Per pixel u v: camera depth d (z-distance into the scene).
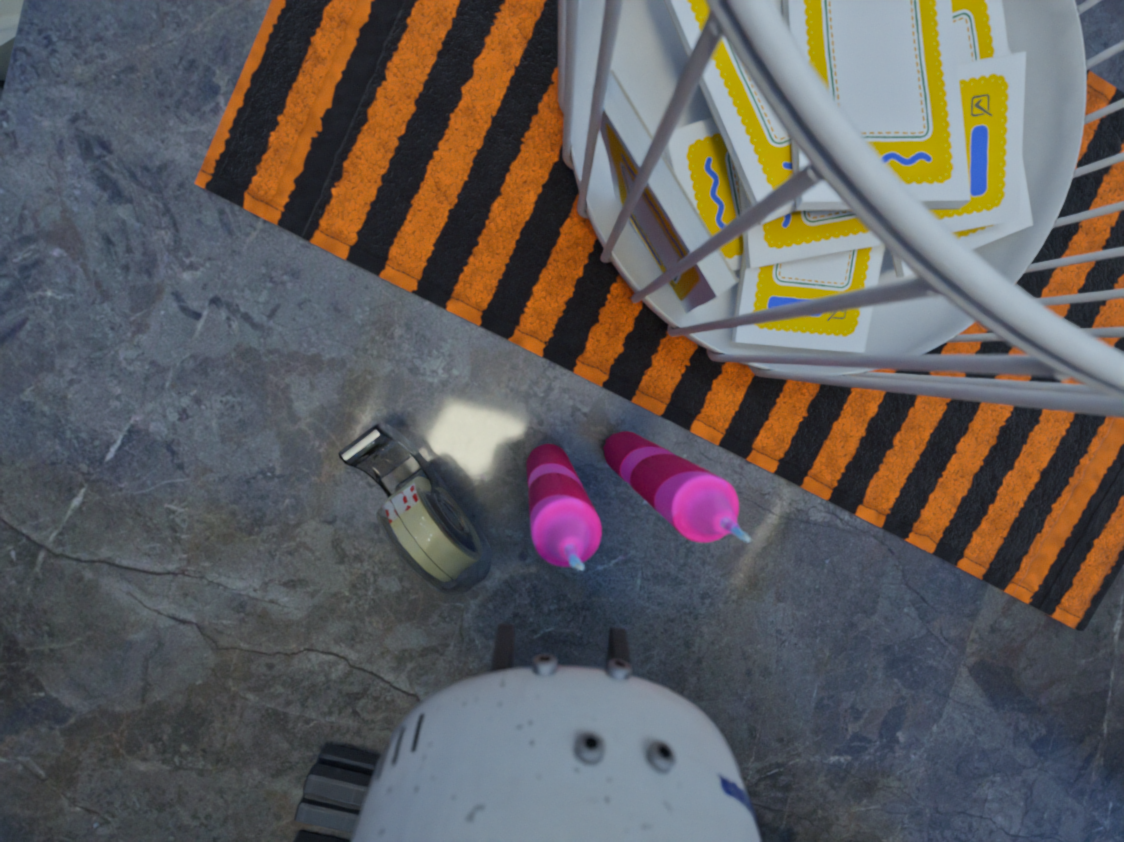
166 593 0.330
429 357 0.328
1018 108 0.275
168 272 0.311
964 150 0.251
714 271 0.182
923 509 0.361
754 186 0.258
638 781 0.092
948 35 0.257
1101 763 0.398
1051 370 0.102
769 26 0.081
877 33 0.255
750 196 0.263
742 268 0.302
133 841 0.345
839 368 0.314
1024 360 0.108
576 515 0.171
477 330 0.329
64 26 0.294
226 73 0.303
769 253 0.289
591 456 0.343
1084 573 0.376
